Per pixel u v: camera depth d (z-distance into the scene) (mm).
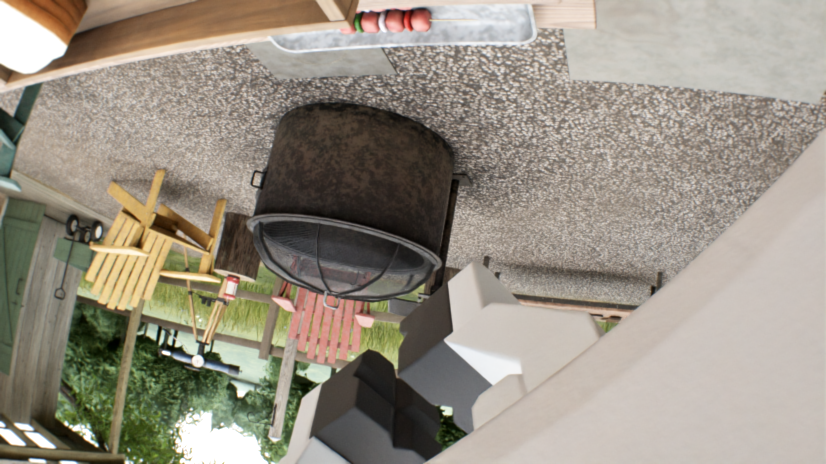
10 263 5200
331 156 2082
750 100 1523
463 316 69
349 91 2051
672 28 1317
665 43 1387
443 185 2316
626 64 1535
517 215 3064
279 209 2086
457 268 4582
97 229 5598
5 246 5266
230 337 6607
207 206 4101
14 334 4961
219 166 3142
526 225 3202
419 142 2192
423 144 2205
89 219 5718
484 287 74
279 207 2090
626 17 1331
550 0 322
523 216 3061
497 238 3558
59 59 417
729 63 1377
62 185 4357
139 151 3108
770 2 1083
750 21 1179
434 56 1730
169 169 3359
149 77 2143
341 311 4634
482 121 2099
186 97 2296
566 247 3475
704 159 1983
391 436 76
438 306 78
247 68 1983
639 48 1444
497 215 3126
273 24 329
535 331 53
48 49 346
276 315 6453
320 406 81
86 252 5424
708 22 1244
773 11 1109
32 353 5891
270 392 47493
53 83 2288
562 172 2403
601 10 1332
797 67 1275
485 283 77
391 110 2146
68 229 5499
